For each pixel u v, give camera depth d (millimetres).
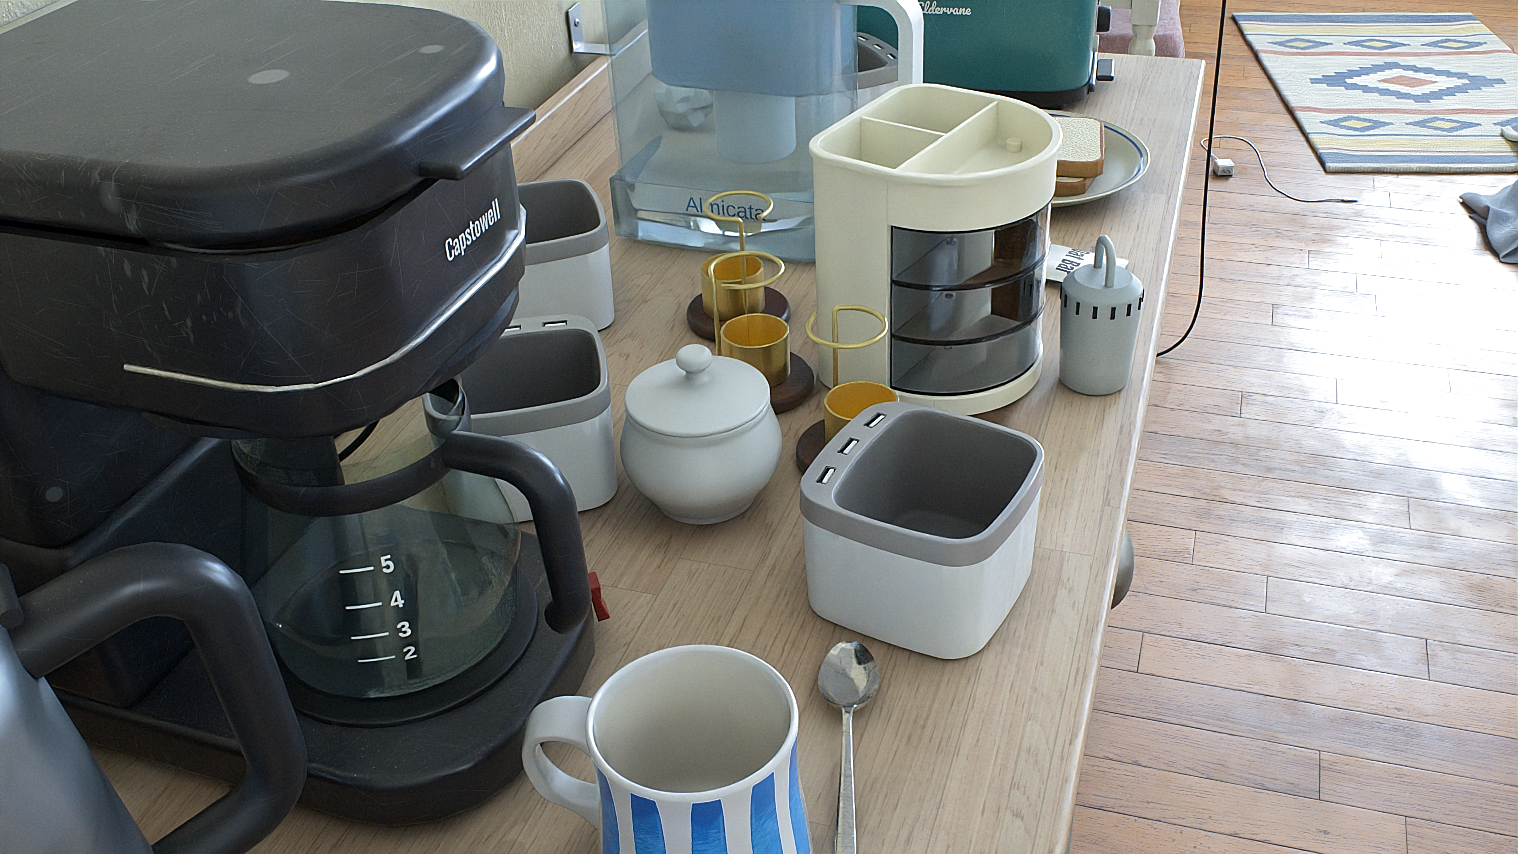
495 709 611
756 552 750
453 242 503
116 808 481
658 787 599
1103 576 720
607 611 695
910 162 783
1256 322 2618
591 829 600
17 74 522
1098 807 1689
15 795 419
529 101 1234
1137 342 910
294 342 458
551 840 596
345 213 452
